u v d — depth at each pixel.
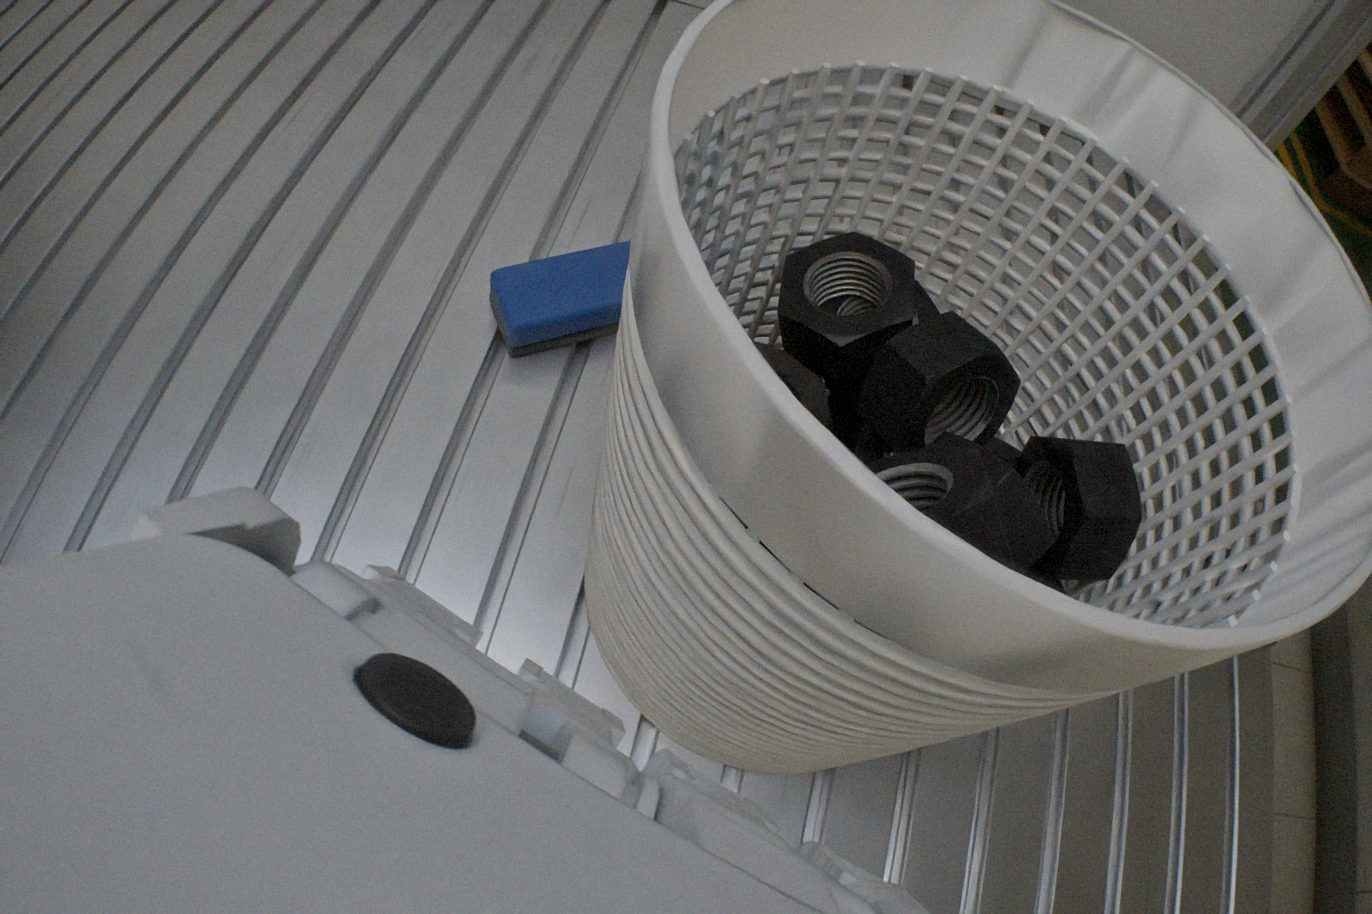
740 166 0.265
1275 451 0.220
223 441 0.402
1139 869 0.381
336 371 0.433
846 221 0.555
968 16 0.238
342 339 0.456
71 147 0.473
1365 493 0.171
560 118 0.553
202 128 0.500
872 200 0.314
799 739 0.273
